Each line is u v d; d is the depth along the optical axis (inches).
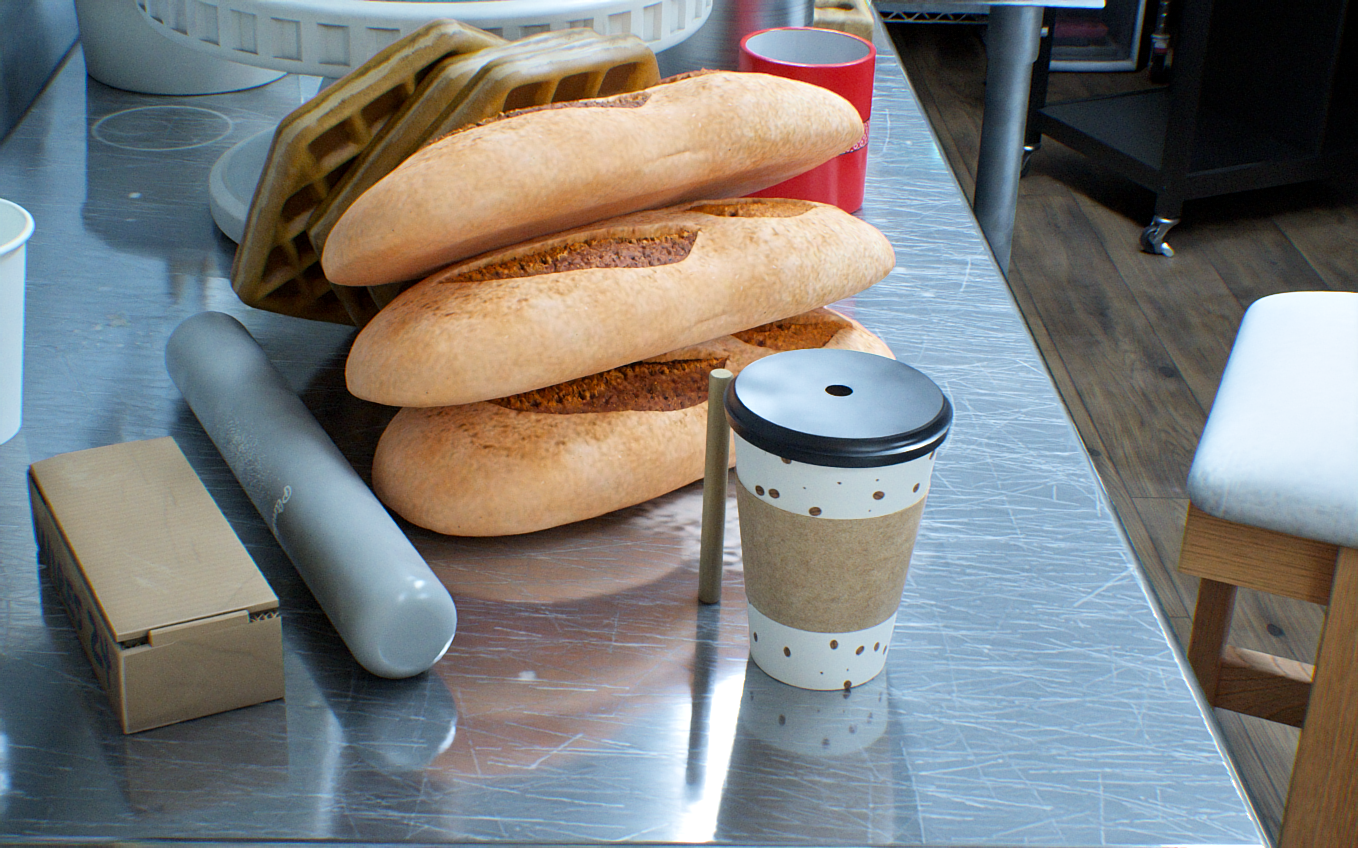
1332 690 66.94
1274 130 155.07
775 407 29.43
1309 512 64.43
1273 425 66.32
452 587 33.30
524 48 37.80
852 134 38.30
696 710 30.46
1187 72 142.39
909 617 32.99
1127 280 143.84
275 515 33.07
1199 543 68.06
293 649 31.52
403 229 33.20
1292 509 64.61
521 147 33.85
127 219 47.10
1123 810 28.67
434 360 33.18
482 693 30.65
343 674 30.96
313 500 32.45
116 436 37.56
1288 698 83.01
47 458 33.33
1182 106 143.43
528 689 30.79
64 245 45.58
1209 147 152.67
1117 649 32.37
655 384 35.96
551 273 34.20
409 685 30.77
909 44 194.15
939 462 37.83
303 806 28.08
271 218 37.34
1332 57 148.56
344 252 33.79
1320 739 67.79
